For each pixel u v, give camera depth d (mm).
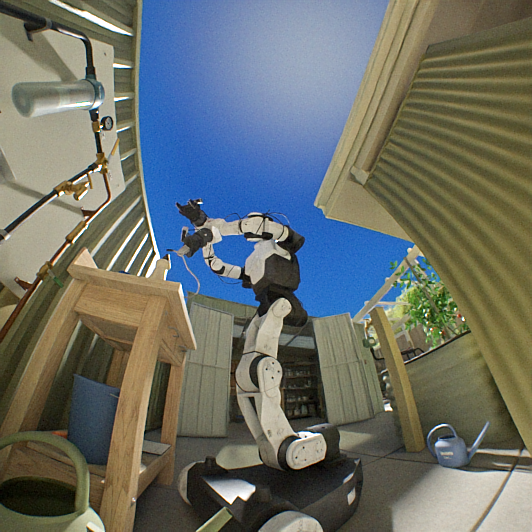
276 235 901
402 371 869
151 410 1546
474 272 451
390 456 576
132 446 264
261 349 688
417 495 223
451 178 558
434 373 701
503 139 278
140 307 566
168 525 205
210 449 1145
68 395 504
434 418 574
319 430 569
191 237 798
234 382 4380
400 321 4277
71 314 457
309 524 155
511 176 283
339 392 2305
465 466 234
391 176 973
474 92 328
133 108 776
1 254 237
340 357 2688
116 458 226
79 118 403
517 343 240
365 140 1315
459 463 253
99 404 328
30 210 285
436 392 642
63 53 206
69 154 428
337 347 2820
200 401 1890
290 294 1000
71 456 126
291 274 1029
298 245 1014
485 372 448
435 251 660
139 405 347
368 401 2065
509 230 310
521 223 270
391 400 945
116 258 1026
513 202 289
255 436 510
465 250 507
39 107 202
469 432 363
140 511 229
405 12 474
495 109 274
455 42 301
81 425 265
